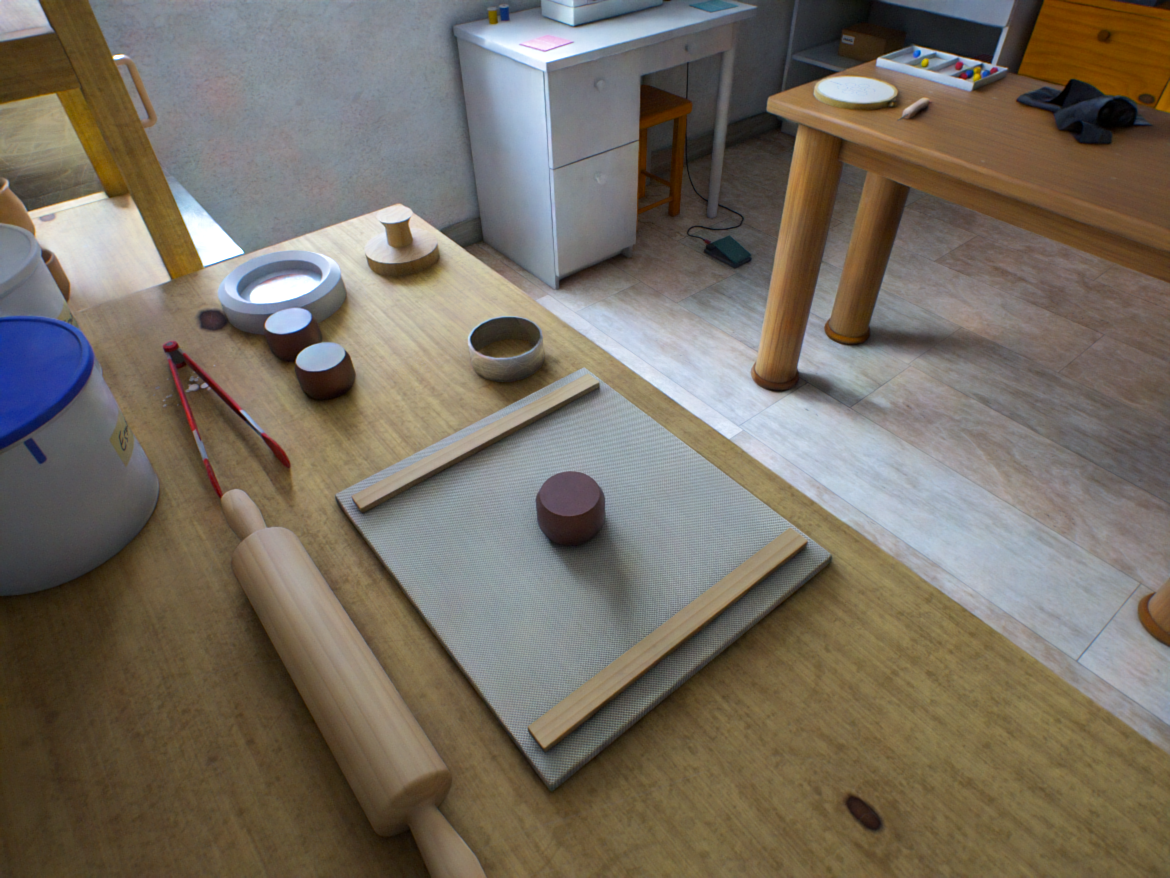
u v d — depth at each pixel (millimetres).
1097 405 2044
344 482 701
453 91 2422
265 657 566
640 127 2528
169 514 676
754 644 566
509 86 2205
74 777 502
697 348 2276
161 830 476
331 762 506
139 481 656
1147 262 1267
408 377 818
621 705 519
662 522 642
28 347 603
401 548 626
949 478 1853
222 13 1903
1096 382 2117
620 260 2678
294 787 494
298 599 540
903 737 511
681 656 546
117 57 1406
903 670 548
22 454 540
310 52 2085
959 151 1386
